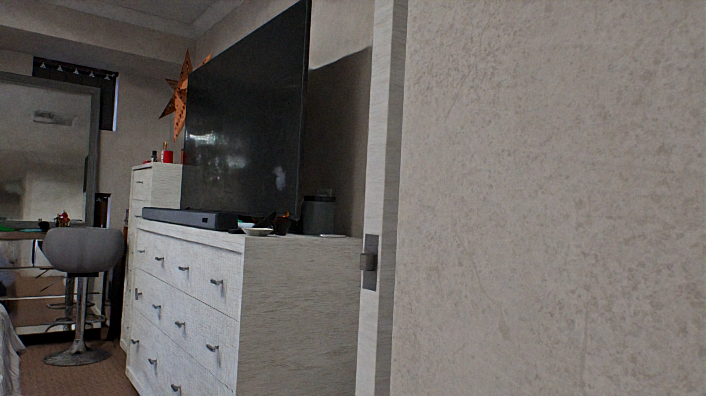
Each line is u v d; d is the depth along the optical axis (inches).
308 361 67.06
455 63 13.55
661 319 8.99
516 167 11.72
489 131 12.45
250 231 64.00
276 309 64.22
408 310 14.50
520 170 11.63
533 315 11.12
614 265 9.73
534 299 11.12
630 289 9.45
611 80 10.00
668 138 9.07
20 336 146.54
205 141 103.96
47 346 137.88
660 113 9.21
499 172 12.12
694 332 8.56
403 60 20.89
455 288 13.06
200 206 104.08
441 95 13.92
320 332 68.15
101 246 124.78
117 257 129.03
